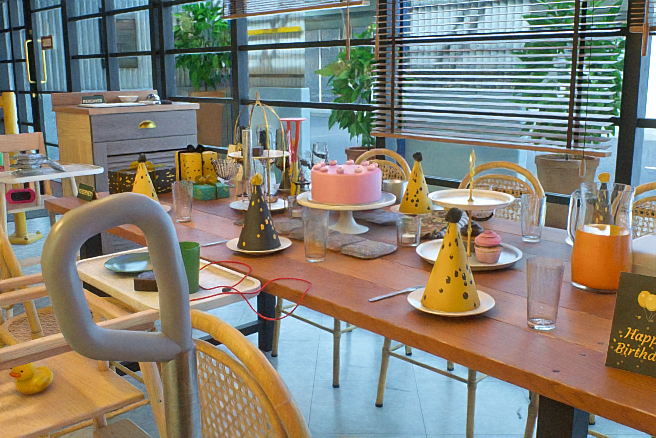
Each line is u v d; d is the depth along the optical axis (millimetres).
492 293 1368
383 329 1227
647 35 2067
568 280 1447
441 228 1817
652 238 1509
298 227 1884
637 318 1005
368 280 1458
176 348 619
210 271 1576
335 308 1316
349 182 1791
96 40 7894
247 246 1662
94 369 1462
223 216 2108
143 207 574
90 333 558
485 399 2487
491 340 1129
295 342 3029
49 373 1366
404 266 1561
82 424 1899
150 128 3599
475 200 1599
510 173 5938
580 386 960
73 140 3564
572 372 1005
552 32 2365
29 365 1326
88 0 7746
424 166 6641
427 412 2397
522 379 1021
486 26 5957
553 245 1738
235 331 876
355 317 1277
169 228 595
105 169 3460
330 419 2354
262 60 8355
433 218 1868
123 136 3500
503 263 1507
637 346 1001
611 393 937
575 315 1240
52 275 531
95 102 3625
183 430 637
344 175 1788
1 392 1353
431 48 6430
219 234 1877
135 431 1673
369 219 2010
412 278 1470
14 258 1694
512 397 2500
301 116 7885
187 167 2612
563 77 2349
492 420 2336
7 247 1686
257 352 849
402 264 1578
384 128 3016
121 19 8017
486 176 2492
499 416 2362
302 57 7807
